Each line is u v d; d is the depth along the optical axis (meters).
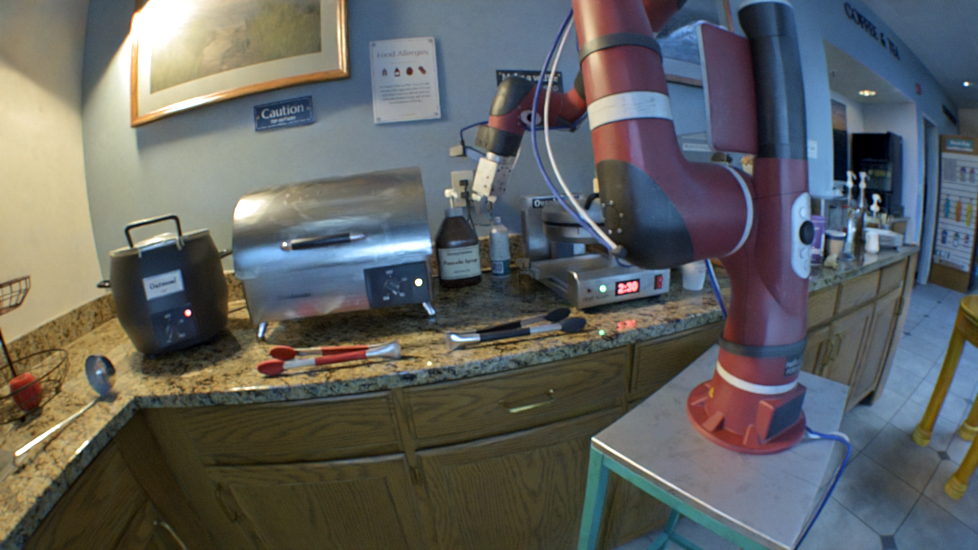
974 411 0.668
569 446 0.748
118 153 0.882
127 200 0.932
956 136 1.794
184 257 0.664
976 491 0.438
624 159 0.378
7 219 0.504
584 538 0.551
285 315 0.738
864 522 0.710
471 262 1.031
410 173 0.819
